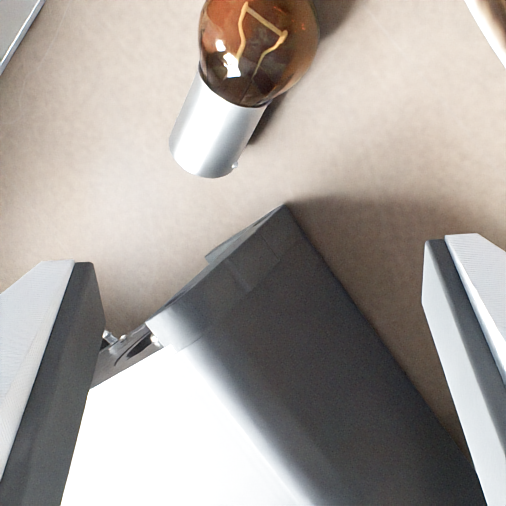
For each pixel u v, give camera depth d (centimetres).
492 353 6.3
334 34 15.2
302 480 14.7
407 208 16.3
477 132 14.9
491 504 5.9
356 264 17.6
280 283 16.1
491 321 6.3
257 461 14.9
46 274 7.6
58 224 21.1
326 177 16.8
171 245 19.7
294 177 17.2
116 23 17.3
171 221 19.3
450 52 14.4
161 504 16.9
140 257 20.4
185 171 18.4
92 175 19.7
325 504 14.8
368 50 15.1
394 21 14.6
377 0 14.6
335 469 15.0
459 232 16.1
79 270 7.7
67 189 20.4
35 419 6.0
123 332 22.0
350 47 15.2
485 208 15.6
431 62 14.7
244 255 15.4
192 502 16.4
